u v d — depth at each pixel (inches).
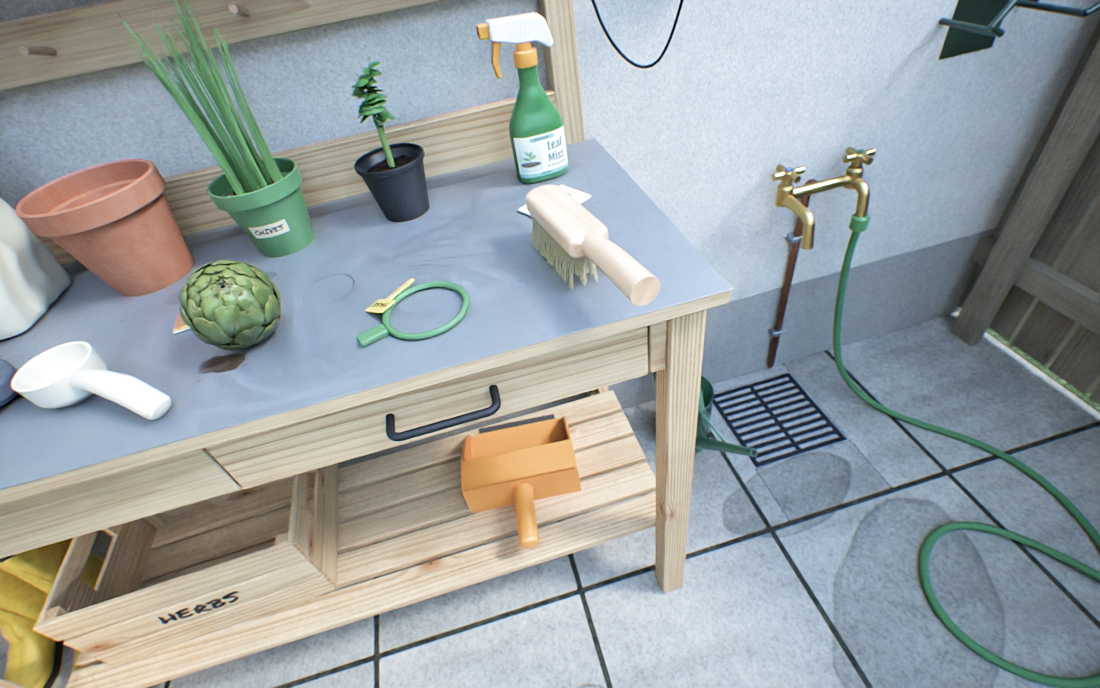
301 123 32.83
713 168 42.19
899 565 42.96
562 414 48.35
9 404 22.90
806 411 55.48
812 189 43.15
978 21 39.65
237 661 44.46
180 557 42.18
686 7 34.08
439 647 43.11
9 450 20.73
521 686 40.25
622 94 36.63
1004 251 52.07
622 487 41.95
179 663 36.51
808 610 41.43
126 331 25.94
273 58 30.34
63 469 19.56
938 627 39.40
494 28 26.48
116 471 20.13
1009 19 40.32
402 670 42.21
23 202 25.68
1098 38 42.66
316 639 44.92
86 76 28.76
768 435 53.81
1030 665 36.96
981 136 46.91
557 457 40.94
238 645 36.87
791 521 46.89
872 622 40.22
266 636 37.07
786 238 48.72
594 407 48.45
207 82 25.55
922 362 58.09
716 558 45.38
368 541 41.60
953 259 56.60
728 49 36.47
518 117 29.52
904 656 38.35
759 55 37.28
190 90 30.33
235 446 22.17
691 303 22.03
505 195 31.30
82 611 32.47
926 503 46.43
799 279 52.78
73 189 28.00
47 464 19.87
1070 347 51.07
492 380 23.44
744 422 55.52
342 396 20.57
